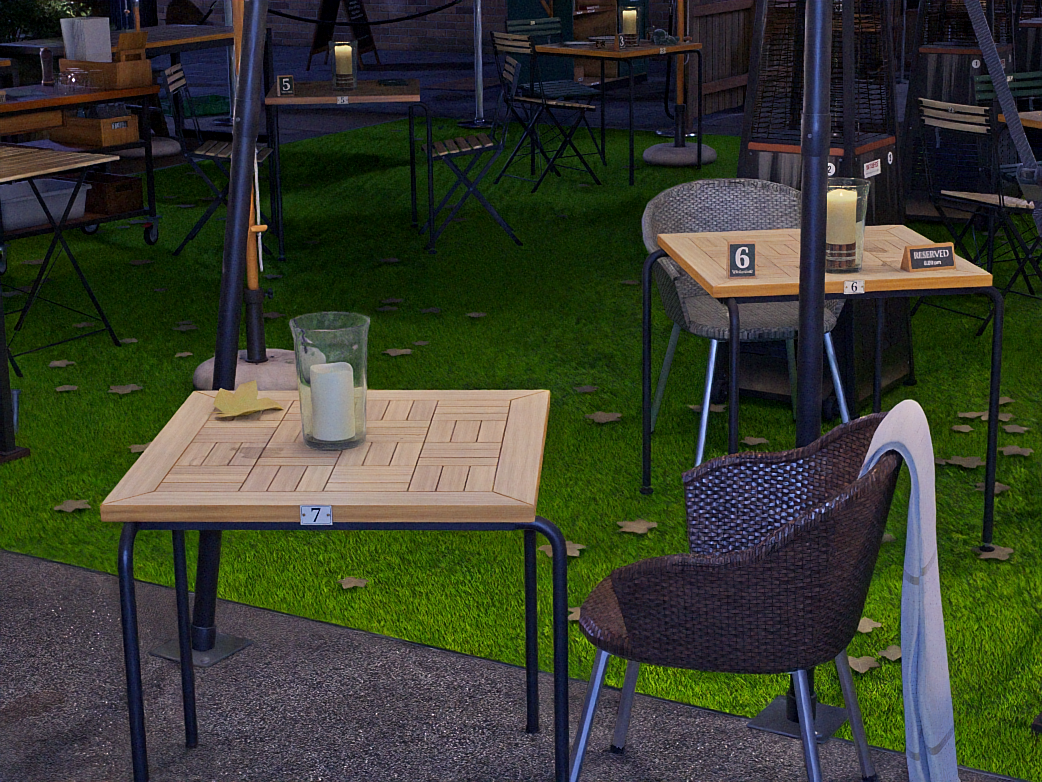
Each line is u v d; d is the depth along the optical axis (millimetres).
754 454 3641
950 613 4551
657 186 10715
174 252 8916
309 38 19533
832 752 3823
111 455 5860
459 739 3905
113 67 8864
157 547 5078
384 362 6933
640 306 7785
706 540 3661
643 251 8885
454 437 3405
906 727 3301
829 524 3065
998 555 4881
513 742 3888
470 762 3804
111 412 6353
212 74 17033
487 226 9582
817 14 3567
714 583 3110
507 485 3134
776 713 3988
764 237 5201
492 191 10588
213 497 3096
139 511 3067
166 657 4328
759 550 3064
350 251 9018
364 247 9064
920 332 7257
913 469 3163
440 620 4556
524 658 4304
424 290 8117
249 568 4901
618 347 7127
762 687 4132
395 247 9074
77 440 6046
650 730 3933
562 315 7630
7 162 6939
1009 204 7113
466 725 3969
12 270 8673
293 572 4845
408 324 7517
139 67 8958
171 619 4559
